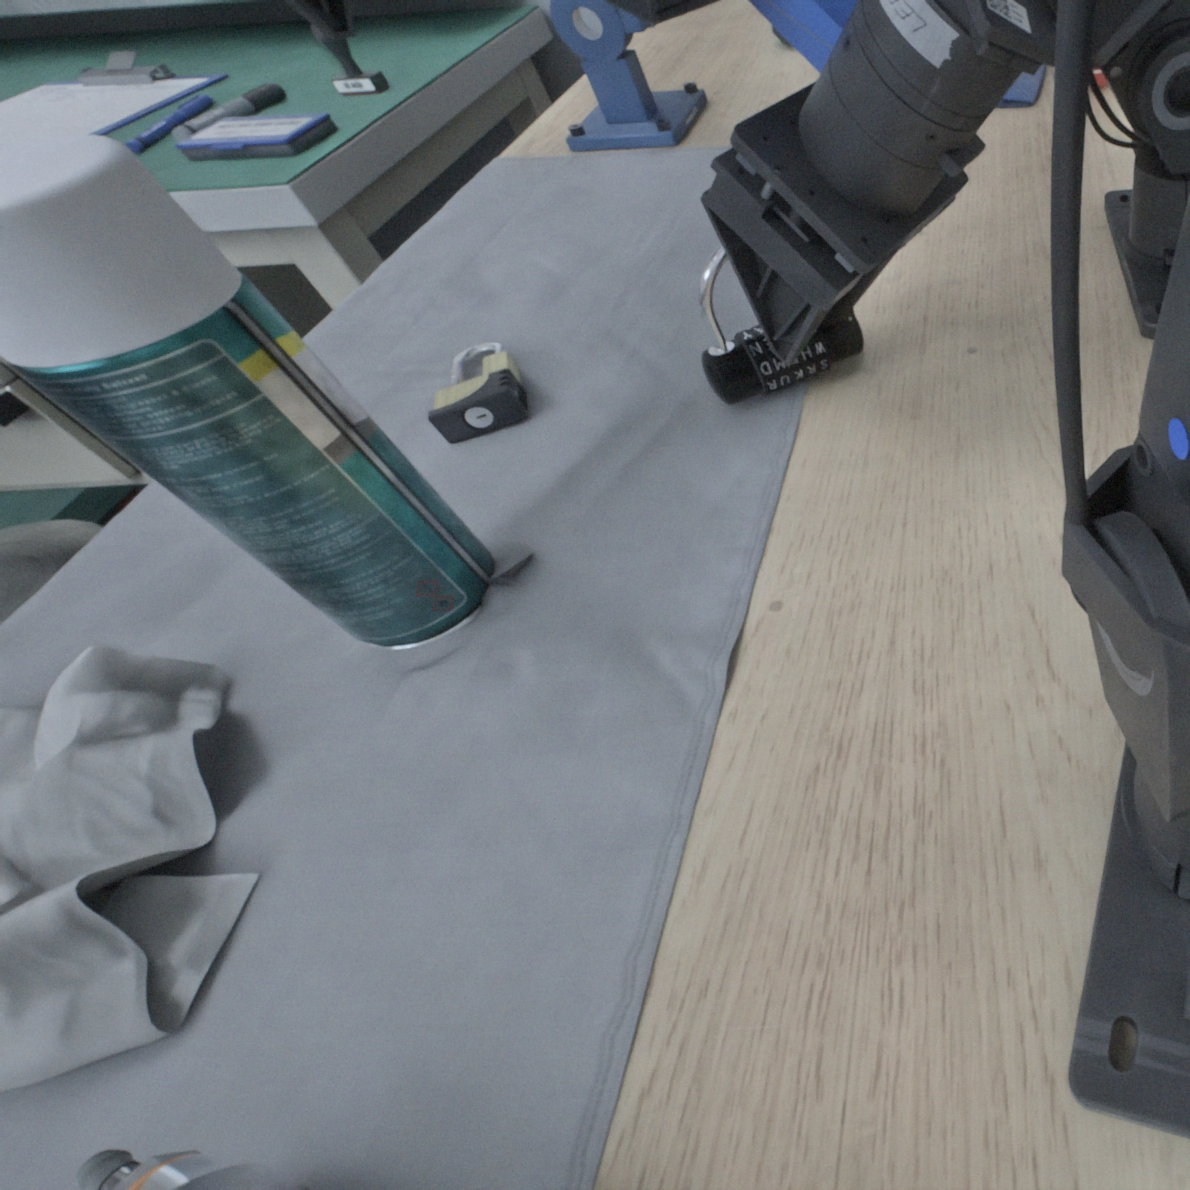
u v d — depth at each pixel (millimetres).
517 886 259
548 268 551
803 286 340
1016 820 267
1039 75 756
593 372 460
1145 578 156
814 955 241
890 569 346
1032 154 645
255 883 265
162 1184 180
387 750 297
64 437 934
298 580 288
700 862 263
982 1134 209
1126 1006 219
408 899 258
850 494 380
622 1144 212
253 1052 231
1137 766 242
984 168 631
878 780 279
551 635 329
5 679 326
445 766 291
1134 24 386
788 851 264
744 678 311
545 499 388
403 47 957
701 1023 230
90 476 984
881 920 247
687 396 440
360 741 300
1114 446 394
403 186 854
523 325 501
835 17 294
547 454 411
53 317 206
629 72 675
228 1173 183
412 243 581
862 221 327
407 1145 214
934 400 428
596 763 289
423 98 850
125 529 385
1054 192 113
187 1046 233
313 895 261
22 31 1088
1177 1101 204
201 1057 230
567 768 288
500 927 251
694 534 366
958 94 282
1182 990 221
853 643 320
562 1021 232
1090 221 560
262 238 753
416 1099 221
